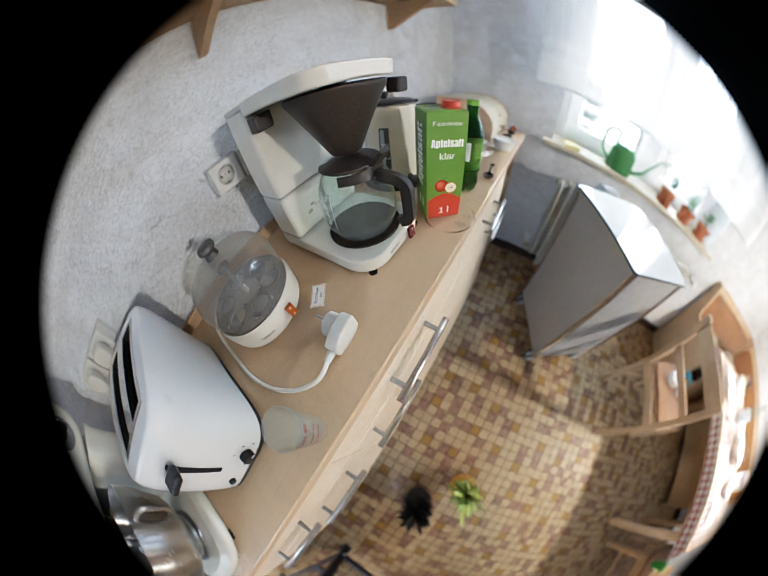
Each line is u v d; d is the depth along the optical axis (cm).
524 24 29.5
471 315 131.2
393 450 94.6
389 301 33.5
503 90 68.3
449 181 35.7
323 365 26.5
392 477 87.1
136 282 16.4
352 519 73.4
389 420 61.5
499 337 123.3
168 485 5.4
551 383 106.8
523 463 86.1
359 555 60.3
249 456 17.8
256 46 12.3
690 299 69.6
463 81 73.0
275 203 30.3
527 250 148.3
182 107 10.1
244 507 16.1
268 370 28.1
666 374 56.9
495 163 58.1
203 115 15.2
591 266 61.2
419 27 35.6
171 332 17.9
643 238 46.4
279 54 17.8
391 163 43.2
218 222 31.3
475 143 36.0
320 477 24.7
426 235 40.5
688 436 50.3
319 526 22.7
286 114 20.2
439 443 95.9
